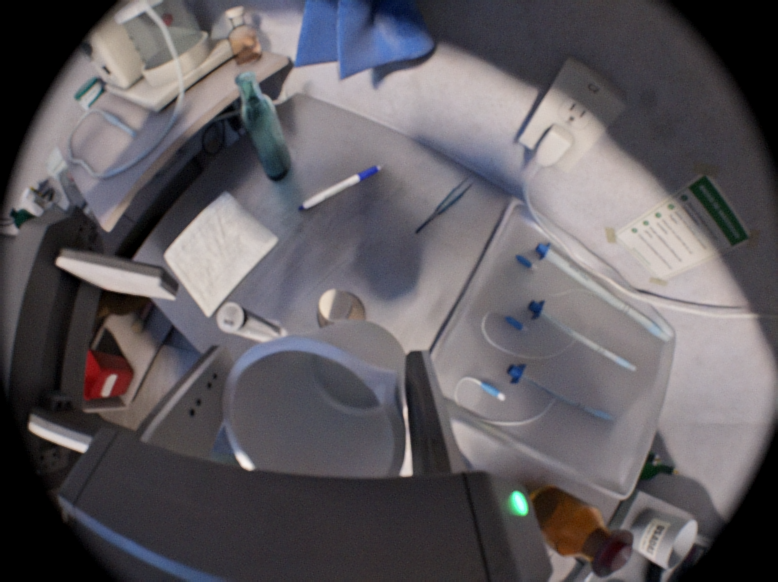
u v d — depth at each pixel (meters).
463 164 0.415
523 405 0.315
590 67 0.176
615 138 0.223
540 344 0.338
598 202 0.312
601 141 0.239
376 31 0.214
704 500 0.332
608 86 0.168
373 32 0.213
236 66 0.323
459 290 0.350
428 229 0.370
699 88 0.109
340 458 0.124
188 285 0.315
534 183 0.361
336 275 0.342
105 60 0.189
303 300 0.330
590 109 0.190
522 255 0.371
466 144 0.375
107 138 0.270
